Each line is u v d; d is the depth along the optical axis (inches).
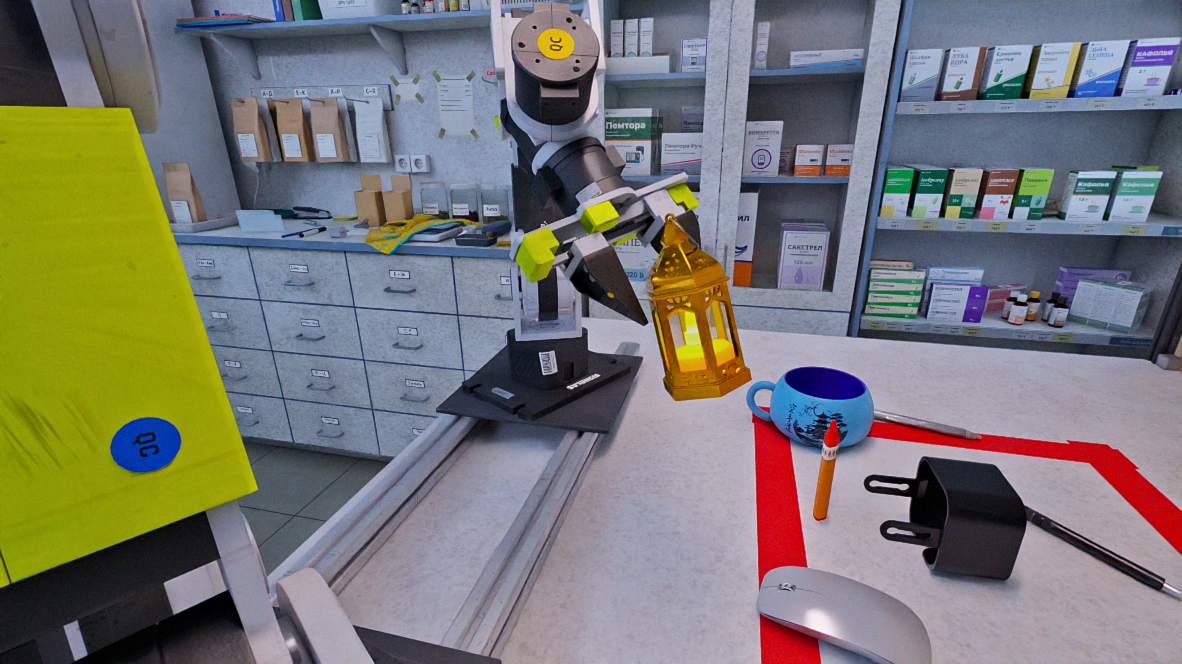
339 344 79.12
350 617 16.12
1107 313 61.17
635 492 21.41
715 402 28.27
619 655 14.86
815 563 17.89
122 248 3.91
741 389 29.63
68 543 3.50
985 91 56.28
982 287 62.50
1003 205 59.10
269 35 83.51
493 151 84.22
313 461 87.85
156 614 7.42
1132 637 15.30
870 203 62.30
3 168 3.62
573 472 20.68
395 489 19.81
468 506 20.74
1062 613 16.04
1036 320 64.47
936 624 15.70
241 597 4.08
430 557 18.31
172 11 83.08
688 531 19.34
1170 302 31.31
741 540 18.90
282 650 4.06
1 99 3.77
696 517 20.02
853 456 23.58
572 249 15.37
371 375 79.65
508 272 68.66
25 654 3.48
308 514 75.82
